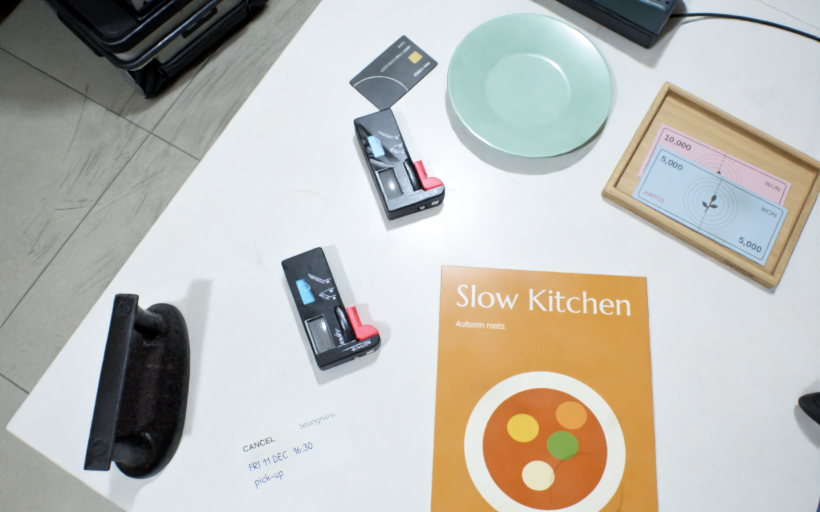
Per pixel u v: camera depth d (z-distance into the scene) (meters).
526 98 0.718
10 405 1.348
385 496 0.595
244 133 0.707
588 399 0.619
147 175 1.516
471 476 0.596
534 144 0.689
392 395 0.624
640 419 0.614
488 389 0.621
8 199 1.491
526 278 0.656
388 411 0.619
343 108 0.719
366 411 0.619
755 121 0.723
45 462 1.314
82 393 0.619
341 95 0.724
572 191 0.693
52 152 1.530
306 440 0.609
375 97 0.722
